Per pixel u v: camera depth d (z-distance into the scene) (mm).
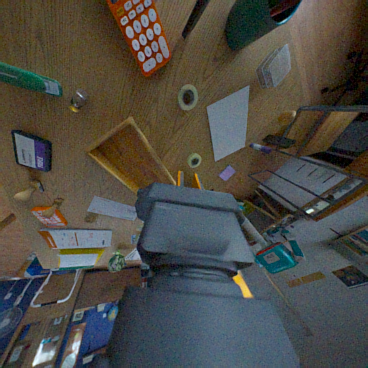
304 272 1519
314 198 1362
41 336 1552
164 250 56
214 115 297
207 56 213
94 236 511
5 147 216
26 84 144
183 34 179
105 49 173
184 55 204
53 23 141
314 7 638
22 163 233
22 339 1519
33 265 1311
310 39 754
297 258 1166
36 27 139
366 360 946
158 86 226
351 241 1199
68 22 144
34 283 2081
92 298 2175
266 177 1937
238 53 221
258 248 2123
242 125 340
